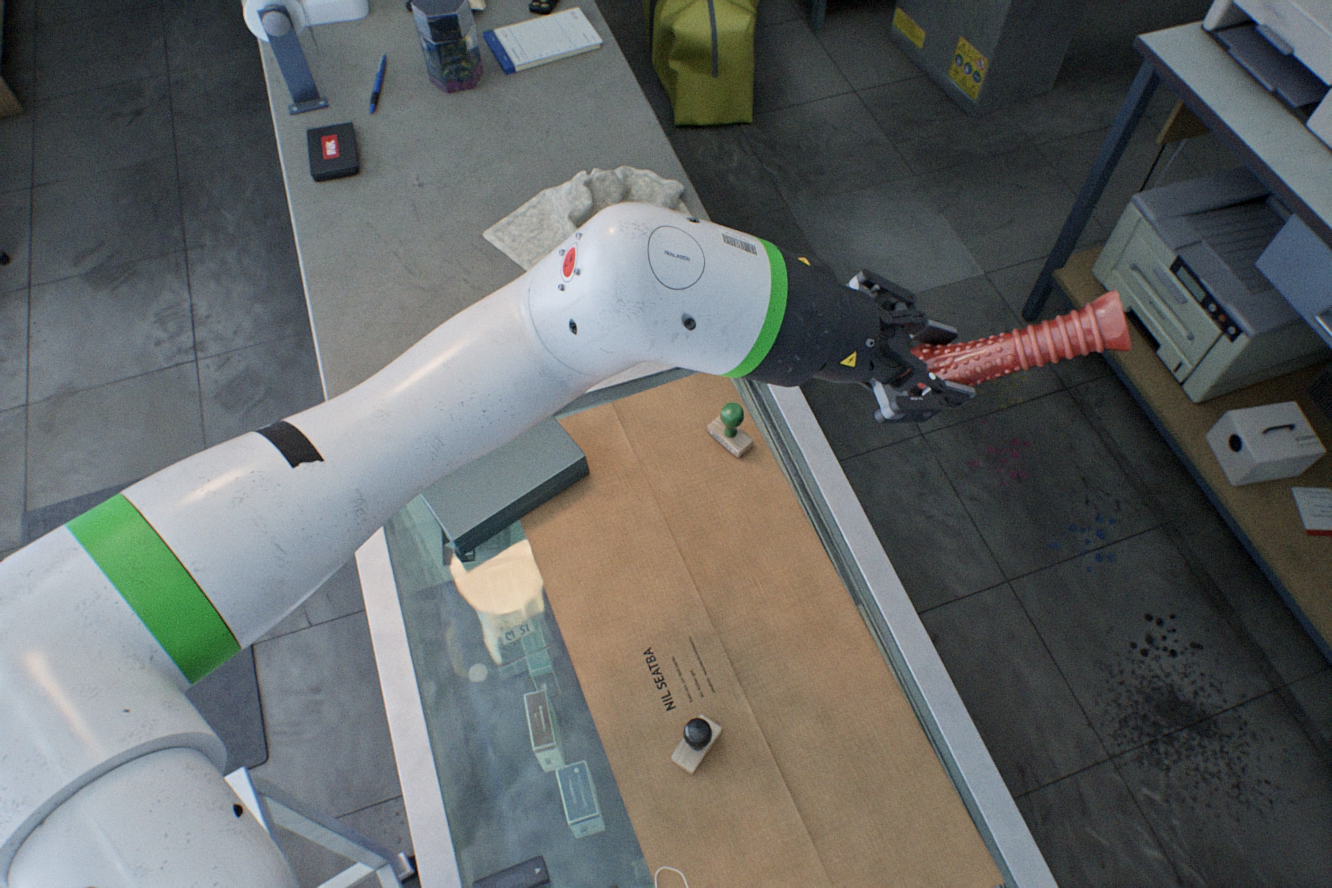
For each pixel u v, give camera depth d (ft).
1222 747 5.917
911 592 6.483
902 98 9.315
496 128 4.515
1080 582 6.527
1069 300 7.139
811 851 2.780
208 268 8.051
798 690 3.043
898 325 2.456
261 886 1.457
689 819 2.828
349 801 5.720
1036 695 6.096
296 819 3.758
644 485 3.449
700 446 3.540
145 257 8.116
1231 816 5.693
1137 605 6.435
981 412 7.291
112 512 1.758
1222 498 6.173
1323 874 5.515
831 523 3.451
